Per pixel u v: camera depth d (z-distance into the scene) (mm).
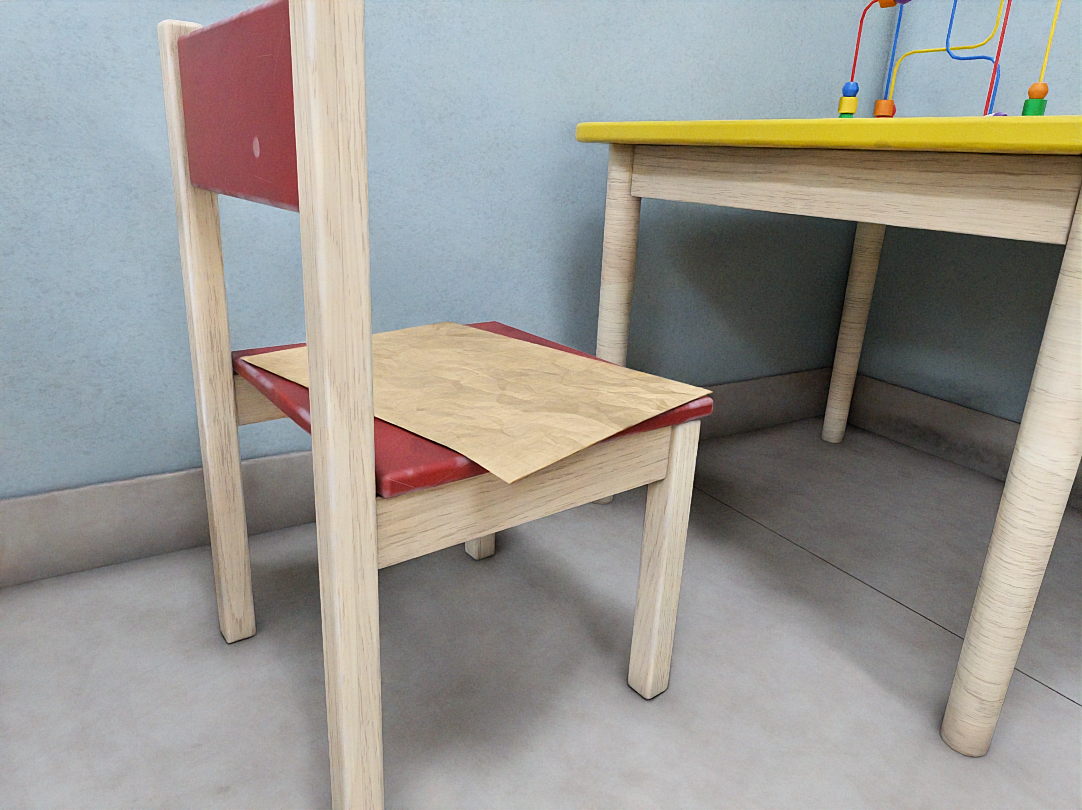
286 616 687
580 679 624
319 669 620
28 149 626
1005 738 579
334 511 372
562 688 612
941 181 526
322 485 375
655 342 1068
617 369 591
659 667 596
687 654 662
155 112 666
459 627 684
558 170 901
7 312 652
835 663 659
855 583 788
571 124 892
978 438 1095
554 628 689
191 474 771
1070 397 466
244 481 803
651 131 699
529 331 948
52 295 666
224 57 414
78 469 720
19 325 660
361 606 398
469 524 437
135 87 653
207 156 473
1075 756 564
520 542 839
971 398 1104
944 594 775
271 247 753
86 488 723
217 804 489
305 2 300
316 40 304
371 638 408
